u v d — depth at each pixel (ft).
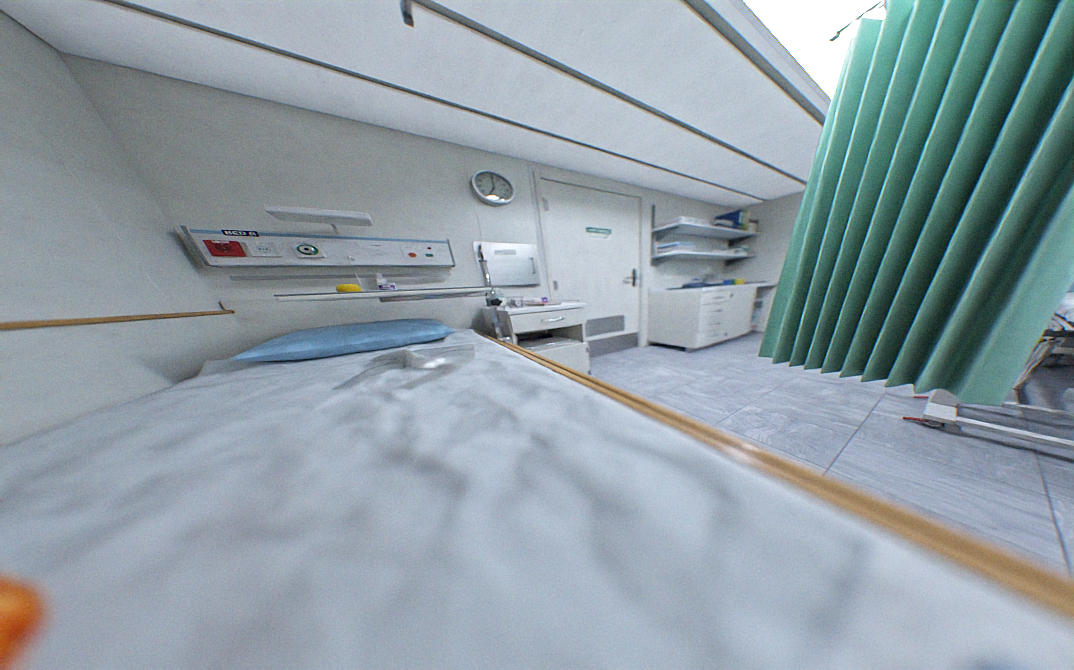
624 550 0.503
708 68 2.691
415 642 0.387
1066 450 2.390
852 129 2.209
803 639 0.364
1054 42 1.389
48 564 0.547
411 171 3.572
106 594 0.481
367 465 0.815
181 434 1.101
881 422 3.012
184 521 0.639
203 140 2.621
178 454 0.945
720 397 3.913
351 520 0.612
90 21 1.930
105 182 2.142
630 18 2.143
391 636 0.396
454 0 1.936
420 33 2.162
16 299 1.427
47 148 1.823
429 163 3.654
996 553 0.511
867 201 2.176
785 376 4.589
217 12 1.921
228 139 2.699
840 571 0.445
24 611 0.406
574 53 2.429
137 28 1.996
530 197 4.548
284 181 2.984
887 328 2.197
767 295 8.081
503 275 4.547
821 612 0.392
